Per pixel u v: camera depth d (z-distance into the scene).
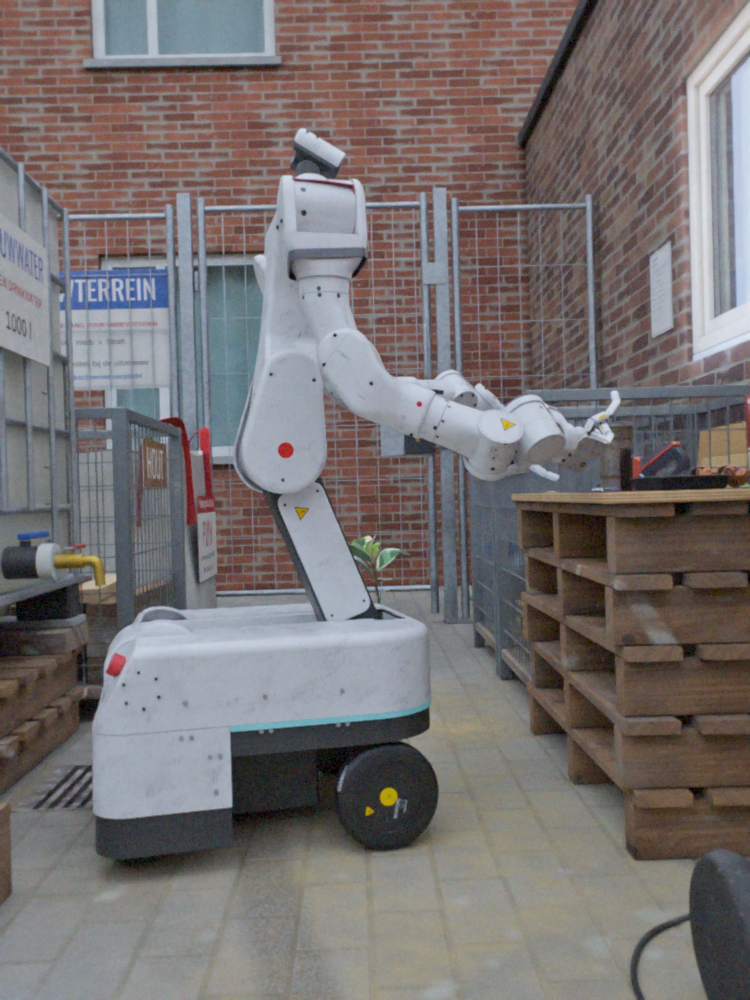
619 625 1.532
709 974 1.079
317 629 1.648
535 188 5.843
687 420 3.055
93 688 2.586
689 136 3.271
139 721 1.492
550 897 1.409
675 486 1.552
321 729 1.563
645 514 1.509
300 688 1.552
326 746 1.564
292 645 1.553
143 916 1.386
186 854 1.622
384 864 1.549
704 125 3.186
